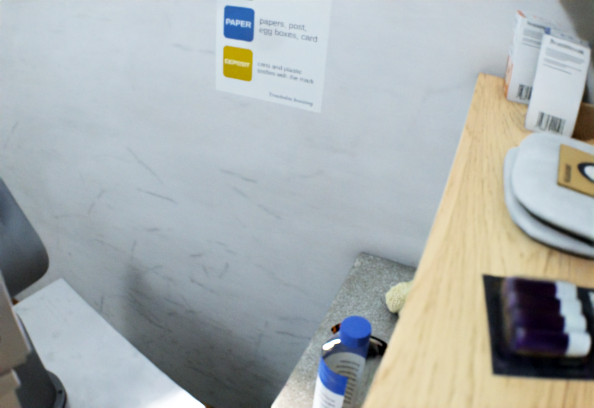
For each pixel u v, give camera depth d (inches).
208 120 37.38
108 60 38.53
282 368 49.72
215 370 55.57
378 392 8.92
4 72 45.56
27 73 43.89
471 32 26.07
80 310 33.86
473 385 9.01
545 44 17.80
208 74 35.22
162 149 40.98
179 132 39.22
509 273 11.96
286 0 29.78
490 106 22.11
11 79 45.54
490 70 26.73
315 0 29.01
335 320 31.42
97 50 38.48
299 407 25.69
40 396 24.84
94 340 31.61
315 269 40.56
